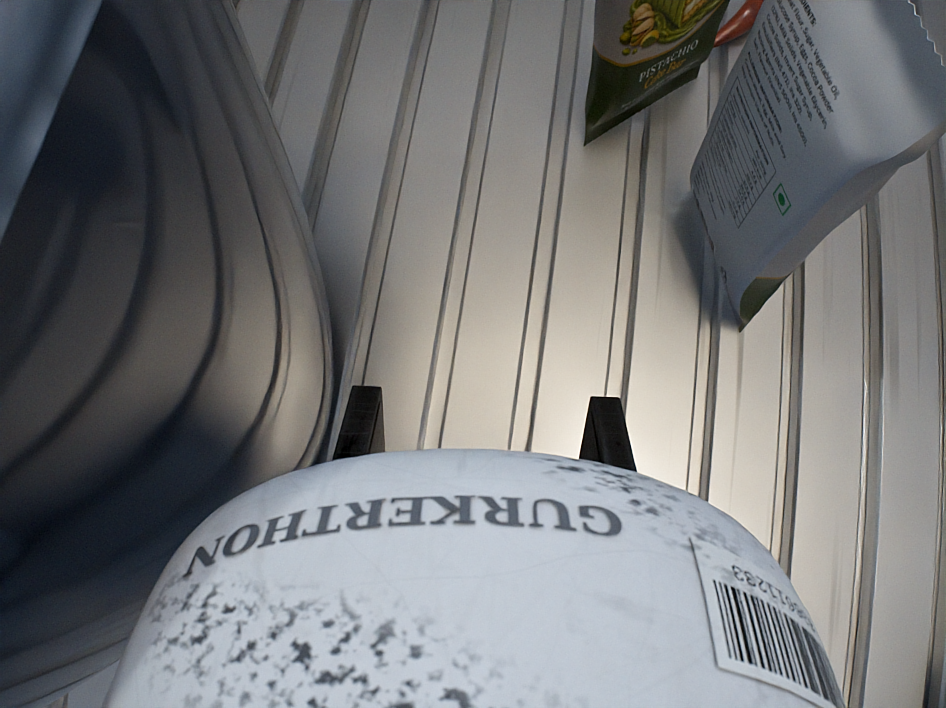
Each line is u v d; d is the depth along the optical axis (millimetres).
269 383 159
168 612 56
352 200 339
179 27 89
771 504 289
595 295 318
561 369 310
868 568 282
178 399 108
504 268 324
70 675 124
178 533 132
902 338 302
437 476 61
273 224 148
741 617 52
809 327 306
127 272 83
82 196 69
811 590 278
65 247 68
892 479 286
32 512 76
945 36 341
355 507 58
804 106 173
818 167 175
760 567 61
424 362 316
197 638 50
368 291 339
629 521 58
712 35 290
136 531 110
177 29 88
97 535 96
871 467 295
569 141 339
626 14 243
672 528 59
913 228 314
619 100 295
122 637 139
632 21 246
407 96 363
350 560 52
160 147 86
